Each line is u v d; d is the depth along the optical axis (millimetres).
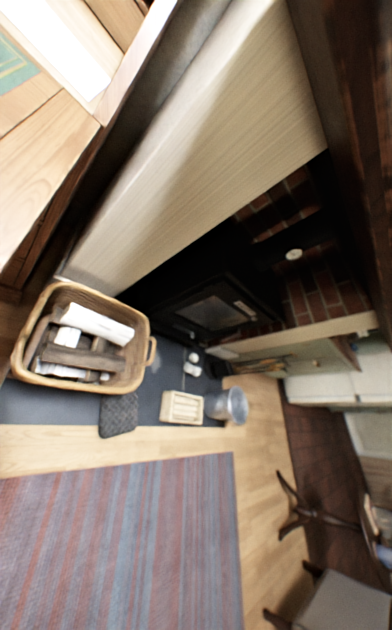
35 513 611
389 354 1820
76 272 737
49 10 272
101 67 325
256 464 1505
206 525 1024
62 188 359
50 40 253
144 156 446
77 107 252
